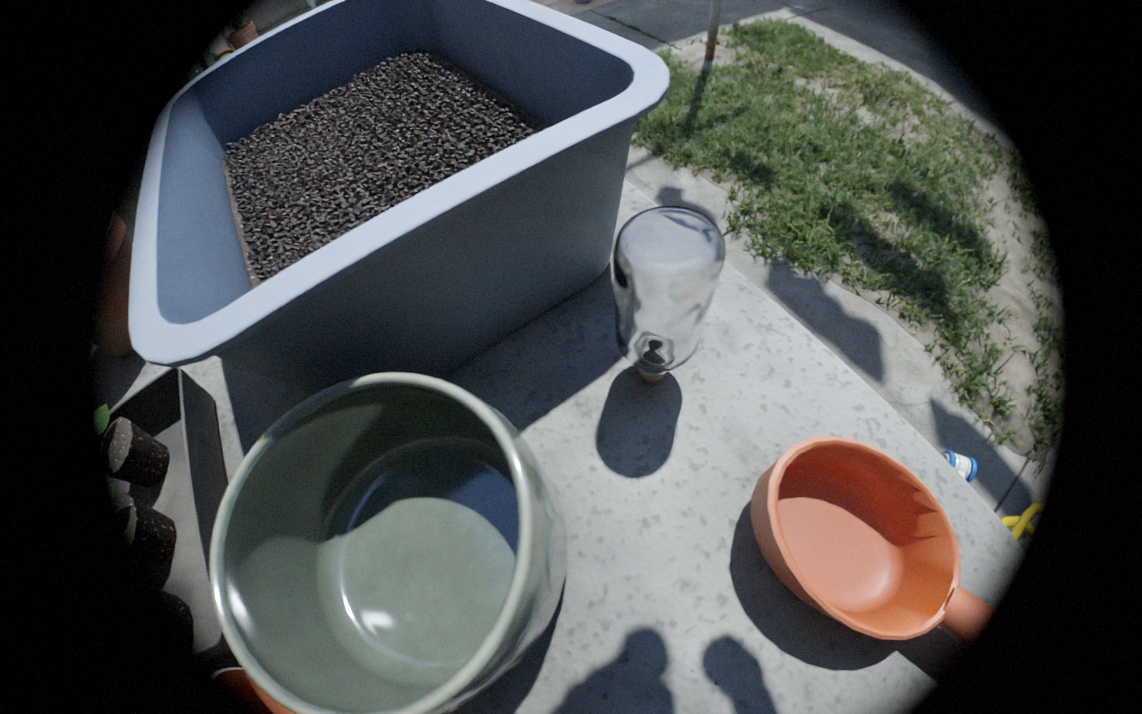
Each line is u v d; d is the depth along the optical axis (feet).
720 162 5.096
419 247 0.516
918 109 5.540
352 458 0.628
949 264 4.146
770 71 6.307
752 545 0.609
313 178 0.817
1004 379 3.465
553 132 0.500
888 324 3.878
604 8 8.094
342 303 0.506
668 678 0.535
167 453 0.752
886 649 0.516
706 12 7.670
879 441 0.664
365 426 0.598
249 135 0.963
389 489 0.666
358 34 1.011
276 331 0.471
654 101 0.521
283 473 0.525
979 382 3.461
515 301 0.741
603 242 0.775
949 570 0.470
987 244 4.201
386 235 0.436
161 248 0.504
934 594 0.472
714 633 0.557
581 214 0.667
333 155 0.858
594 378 0.770
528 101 0.865
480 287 0.651
